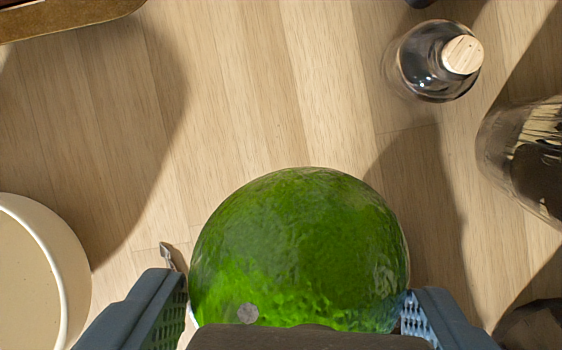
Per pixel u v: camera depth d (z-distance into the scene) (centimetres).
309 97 28.8
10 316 30.1
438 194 29.3
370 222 10.7
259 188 11.2
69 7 26.2
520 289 30.0
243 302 9.7
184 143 29.6
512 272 29.9
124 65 29.1
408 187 29.4
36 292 30.2
